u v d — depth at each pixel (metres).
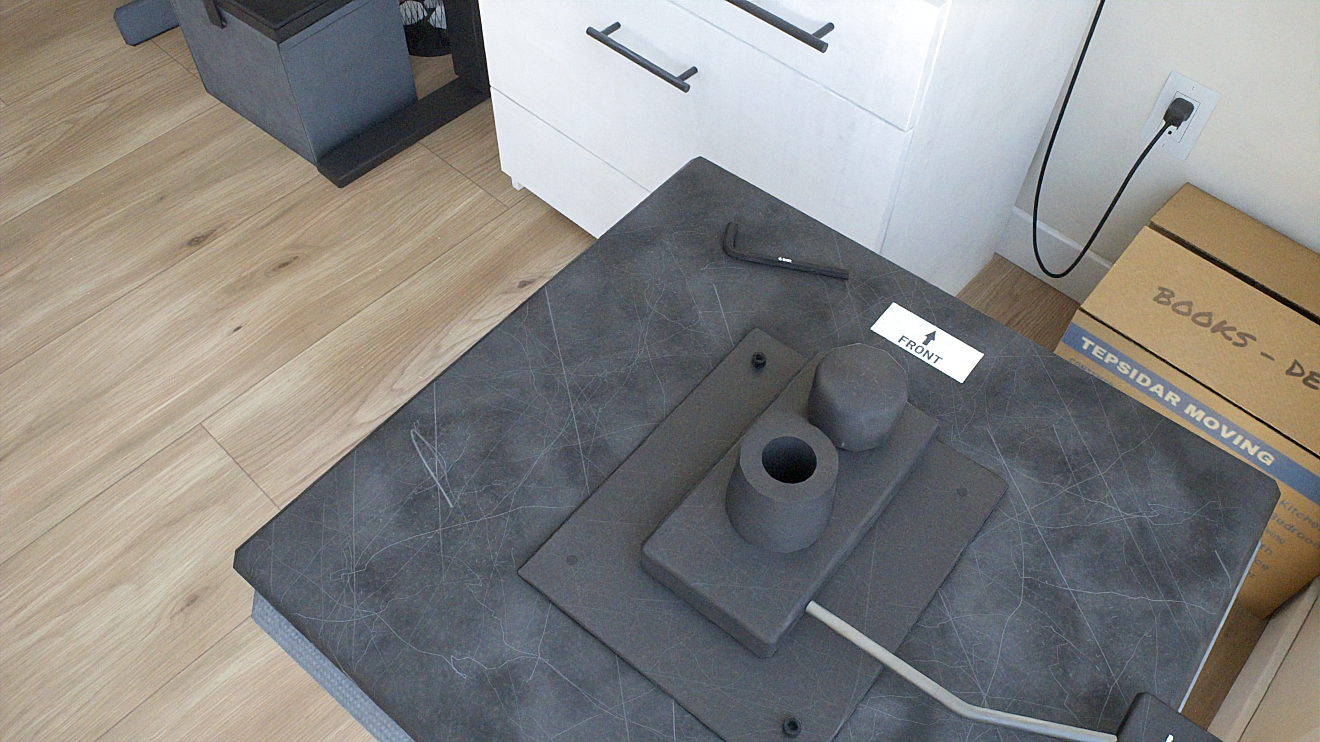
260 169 1.766
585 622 0.544
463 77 1.853
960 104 1.099
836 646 0.539
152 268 1.623
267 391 1.483
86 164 1.769
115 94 1.886
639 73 1.275
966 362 0.660
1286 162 1.250
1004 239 1.647
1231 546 0.583
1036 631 0.550
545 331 0.669
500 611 0.552
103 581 1.297
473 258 1.648
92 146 1.798
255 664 1.237
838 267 0.708
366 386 1.492
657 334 0.669
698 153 1.289
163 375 1.496
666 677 0.527
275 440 1.432
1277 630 1.219
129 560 1.316
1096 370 1.245
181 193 1.728
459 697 0.523
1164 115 1.293
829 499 0.523
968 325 0.679
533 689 0.526
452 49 1.820
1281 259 1.235
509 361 0.654
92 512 1.356
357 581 0.560
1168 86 1.299
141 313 1.567
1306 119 1.200
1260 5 1.160
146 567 1.310
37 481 1.383
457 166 1.778
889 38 0.966
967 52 1.022
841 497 0.564
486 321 1.570
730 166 1.259
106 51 1.966
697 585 0.532
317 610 0.550
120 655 1.238
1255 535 0.592
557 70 1.401
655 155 1.359
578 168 1.519
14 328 1.544
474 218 1.702
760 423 0.593
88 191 1.728
